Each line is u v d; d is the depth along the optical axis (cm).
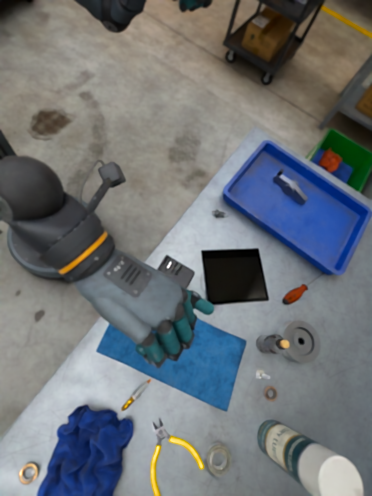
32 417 49.2
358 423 57.7
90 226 23.3
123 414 51.6
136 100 200.6
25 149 170.9
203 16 251.5
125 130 188.9
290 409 56.6
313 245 71.7
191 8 30.3
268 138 84.0
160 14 242.4
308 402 57.7
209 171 187.4
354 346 63.8
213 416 53.9
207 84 218.9
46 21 216.1
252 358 59.2
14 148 170.0
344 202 77.4
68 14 223.2
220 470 49.7
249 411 55.2
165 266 58.4
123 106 196.5
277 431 48.7
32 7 219.5
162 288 26.2
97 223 24.2
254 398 56.3
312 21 219.6
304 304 65.7
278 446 45.7
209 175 186.2
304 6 172.9
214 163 190.7
